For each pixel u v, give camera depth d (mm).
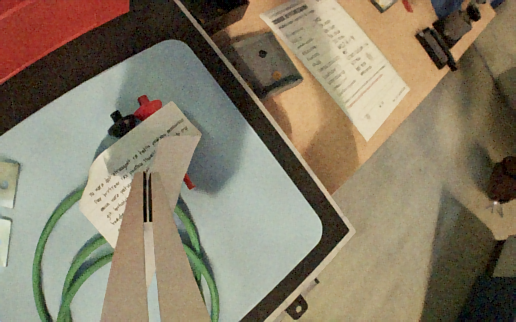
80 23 208
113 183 197
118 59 232
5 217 172
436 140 1993
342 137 494
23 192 181
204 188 234
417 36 656
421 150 1897
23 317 163
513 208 2325
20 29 162
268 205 251
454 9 741
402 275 1614
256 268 236
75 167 200
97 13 211
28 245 176
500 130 2507
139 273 116
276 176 260
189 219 218
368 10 613
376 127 529
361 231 1563
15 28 158
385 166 1729
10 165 179
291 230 254
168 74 243
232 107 258
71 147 202
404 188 1755
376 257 1567
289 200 259
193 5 440
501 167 2166
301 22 520
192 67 252
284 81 470
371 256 1555
